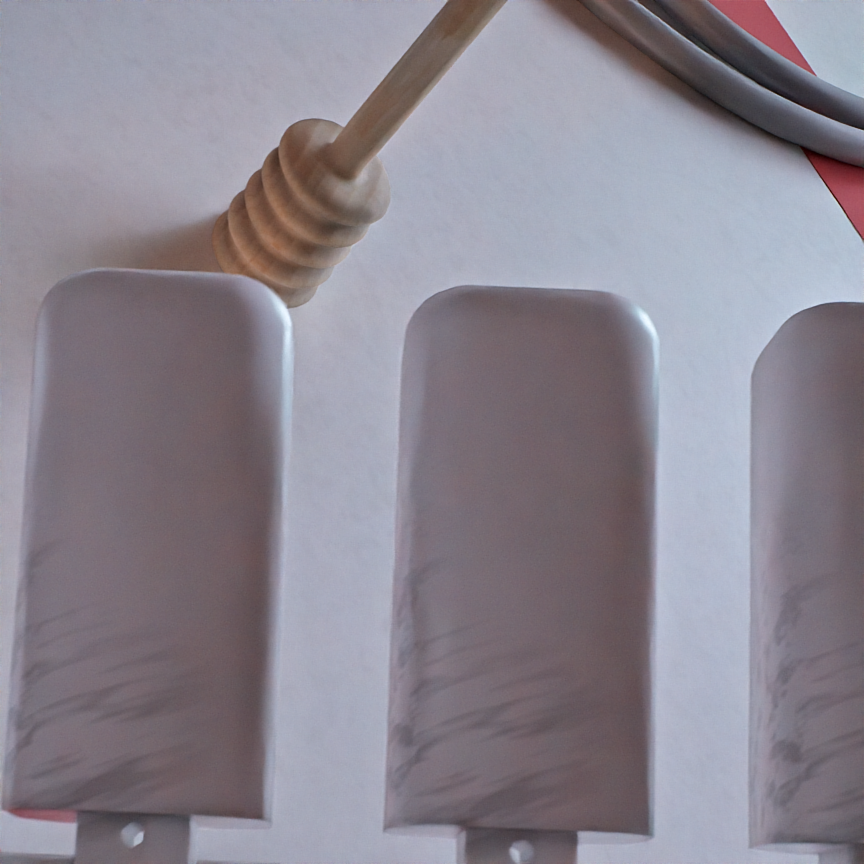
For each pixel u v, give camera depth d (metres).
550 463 0.105
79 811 0.102
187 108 0.349
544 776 0.102
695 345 0.397
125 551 0.104
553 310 0.107
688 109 0.442
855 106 0.469
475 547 0.104
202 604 0.103
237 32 0.367
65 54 0.338
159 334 0.106
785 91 0.462
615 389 0.106
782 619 0.106
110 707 0.102
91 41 0.344
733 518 0.375
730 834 0.331
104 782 0.101
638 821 0.103
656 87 0.439
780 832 0.104
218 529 0.104
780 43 0.481
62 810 0.102
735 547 0.371
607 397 0.106
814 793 0.103
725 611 0.360
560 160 0.404
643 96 0.434
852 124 0.471
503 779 0.102
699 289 0.408
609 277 0.393
